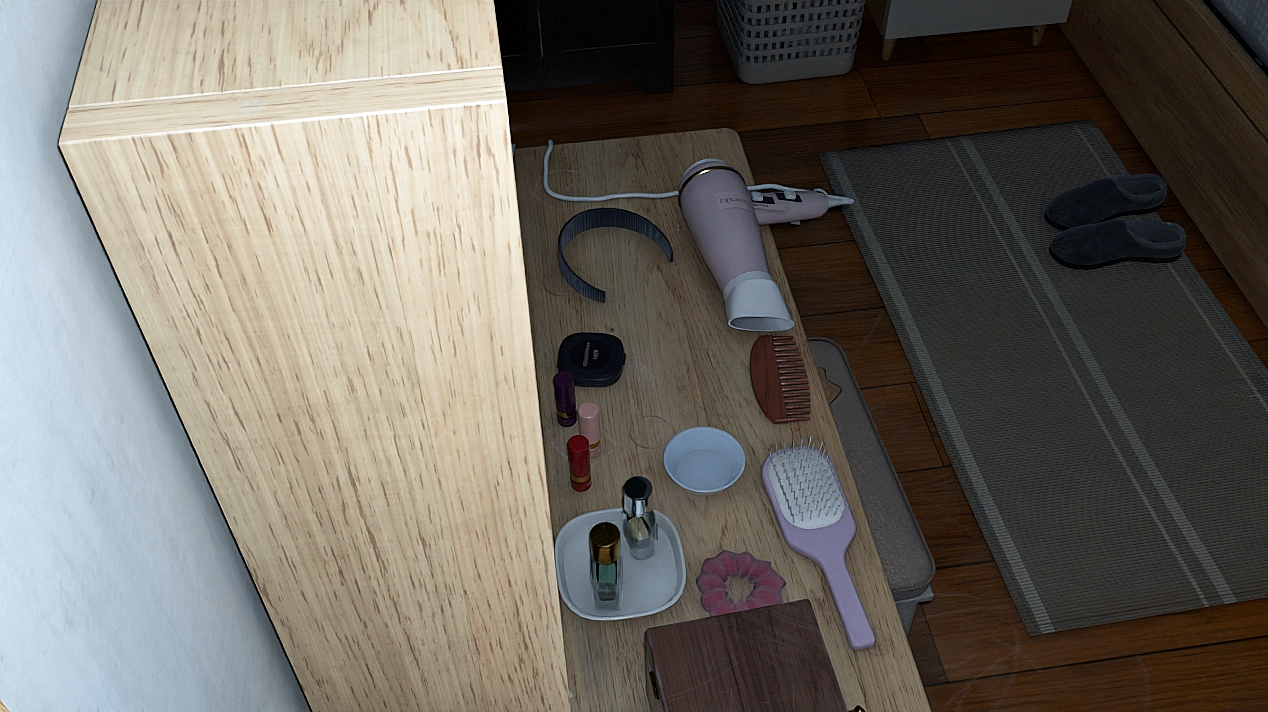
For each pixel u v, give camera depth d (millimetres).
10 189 337
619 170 1571
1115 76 2847
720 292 1419
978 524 2094
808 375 1331
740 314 1328
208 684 472
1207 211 2537
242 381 444
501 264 421
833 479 1216
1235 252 2456
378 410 467
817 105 2905
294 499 499
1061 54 3039
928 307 2436
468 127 377
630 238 1483
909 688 1081
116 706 372
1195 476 2149
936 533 2082
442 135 378
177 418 472
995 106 2897
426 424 477
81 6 415
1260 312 2397
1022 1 2903
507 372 462
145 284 404
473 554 548
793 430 1279
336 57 388
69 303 372
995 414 2248
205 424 458
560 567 1156
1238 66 2376
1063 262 2503
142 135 362
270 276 410
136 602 401
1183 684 1890
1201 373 2312
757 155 2779
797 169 2744
